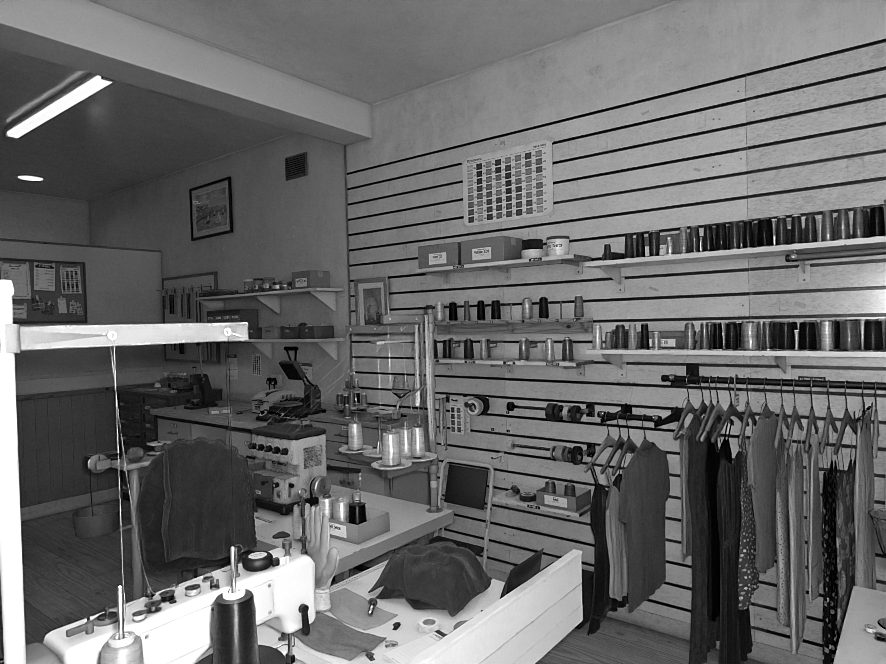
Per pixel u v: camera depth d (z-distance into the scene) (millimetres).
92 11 2566
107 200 6221
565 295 3058
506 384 3291
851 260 2316
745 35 2518
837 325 2223
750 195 2529
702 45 2623
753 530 2320
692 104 2655
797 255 2219
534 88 3132
